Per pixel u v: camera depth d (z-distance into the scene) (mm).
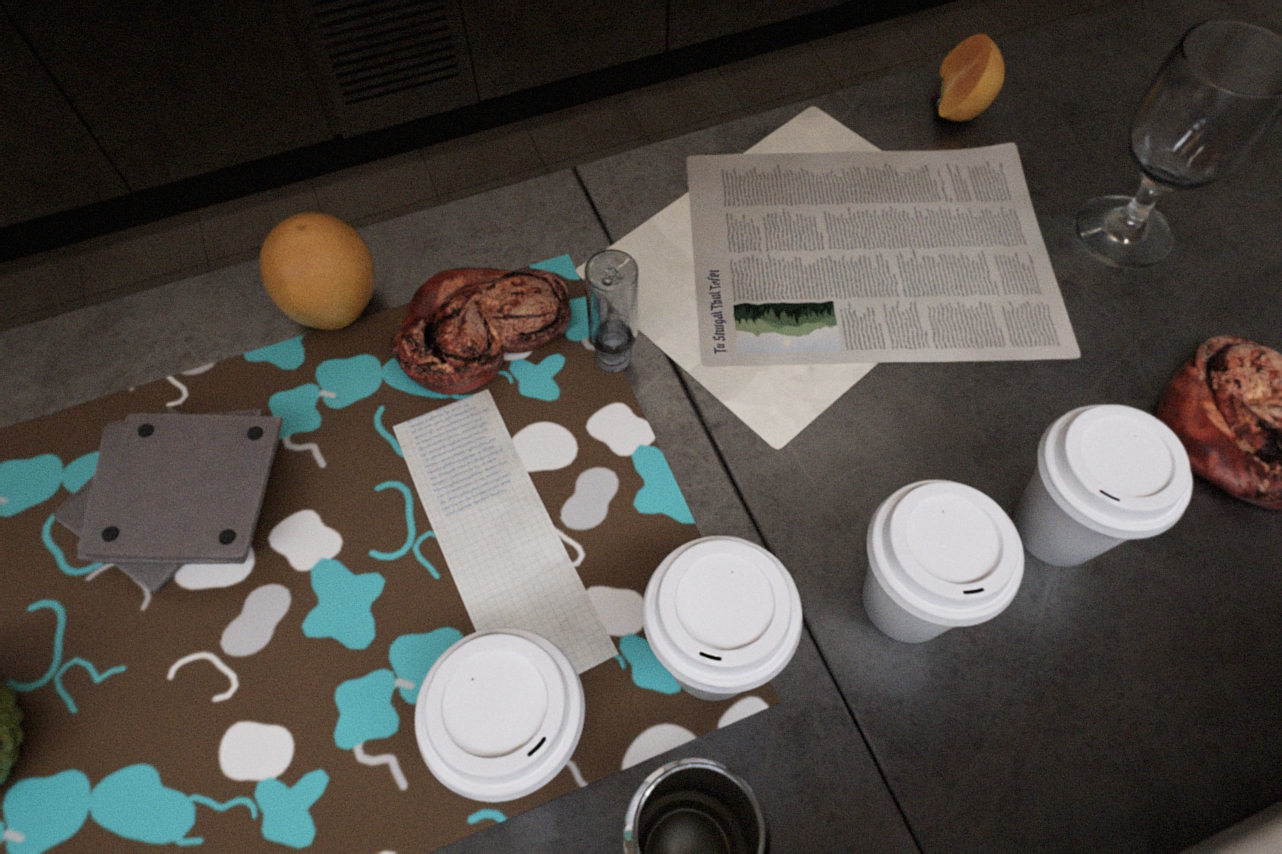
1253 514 582
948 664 533
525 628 541
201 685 525
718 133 762
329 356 644
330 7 1628
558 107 2080
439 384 606
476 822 488
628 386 630
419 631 541
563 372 636
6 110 1558
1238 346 618
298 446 606
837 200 721
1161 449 496
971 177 735
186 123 1705
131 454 559
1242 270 686
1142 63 807
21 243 1835
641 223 711
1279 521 580
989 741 511
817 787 499
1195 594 555
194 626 543
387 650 535
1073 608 550
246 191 1940
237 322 662
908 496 479
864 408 623
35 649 536
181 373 636
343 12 1645
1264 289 676
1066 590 556
